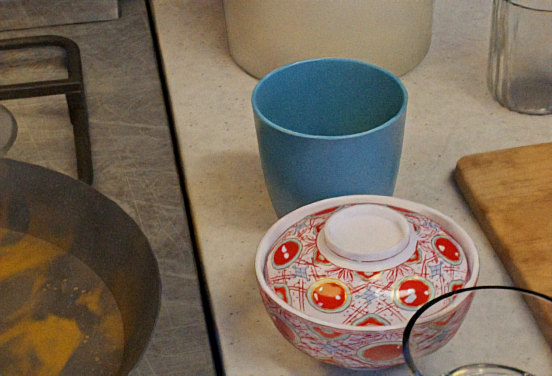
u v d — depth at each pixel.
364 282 0.685
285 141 0.739
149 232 0.859
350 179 0.753
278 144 0.745
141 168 0.912
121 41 1.041
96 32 1.053
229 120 0.926
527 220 0.804
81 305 0.743
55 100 0.980
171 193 0.890
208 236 0.830
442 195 0.855
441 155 0.888
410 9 0.919
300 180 0.757
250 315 0.773
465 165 0.848
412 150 0.893
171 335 0.785
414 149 0.894
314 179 0.753
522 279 0.767
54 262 0.772
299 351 0.749
